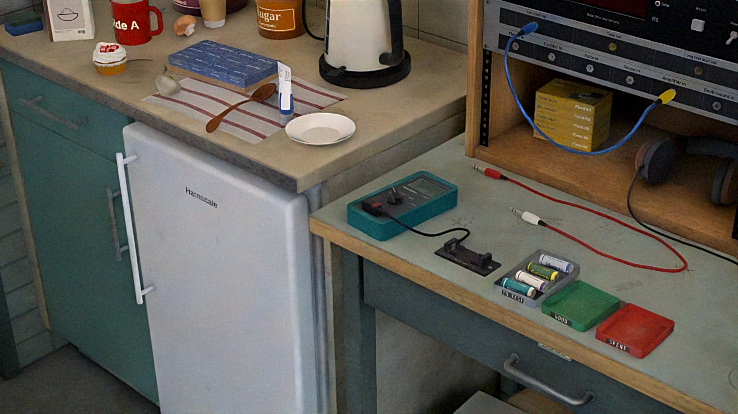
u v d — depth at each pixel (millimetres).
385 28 2118
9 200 2658
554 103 1926
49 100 2383
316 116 2012
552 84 1961
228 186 1997
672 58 1628
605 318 1544
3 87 2499
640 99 2005
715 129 1925
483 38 1857
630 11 1651
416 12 2344
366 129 1999
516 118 2020
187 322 2283
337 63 2152
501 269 1654
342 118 2002
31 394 2766
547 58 1782
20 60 2342
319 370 2135
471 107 1914
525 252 1693
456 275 1642
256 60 2202
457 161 1952
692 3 1574
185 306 2264
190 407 2413
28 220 2669
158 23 2339
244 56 2221
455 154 1975
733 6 1534
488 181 1887
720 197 1732
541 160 1904
